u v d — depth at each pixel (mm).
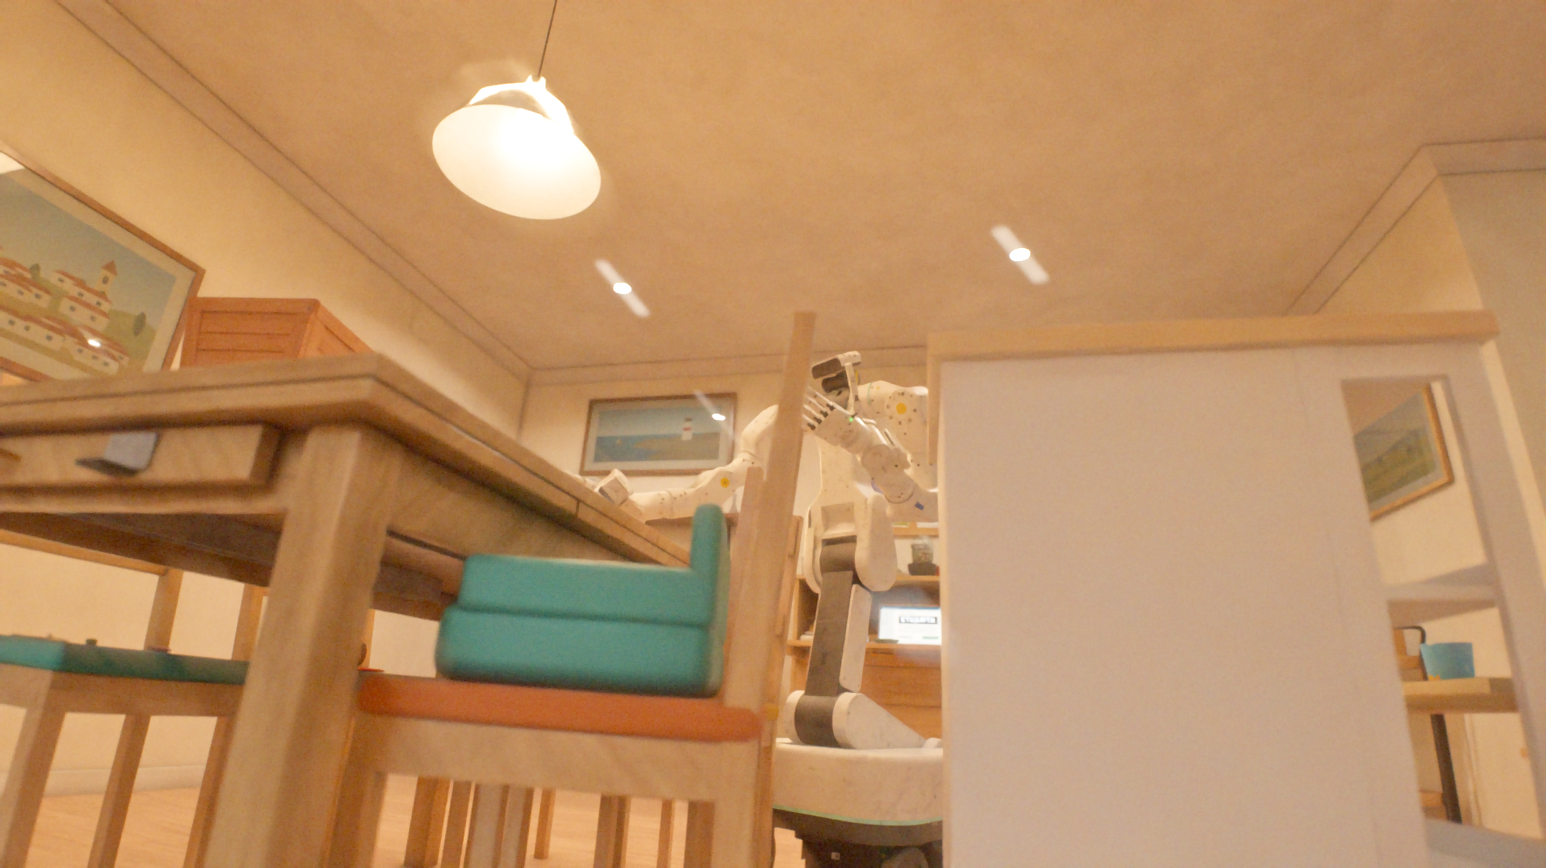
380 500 677
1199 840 627
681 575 757
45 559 2111
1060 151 2665
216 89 2591
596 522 1039
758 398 4427
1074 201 2922
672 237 3352
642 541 1201
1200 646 681
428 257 3622
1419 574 2657
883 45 2285
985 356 827
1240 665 667
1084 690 693
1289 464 715
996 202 2967
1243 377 755
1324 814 610
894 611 3465
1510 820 2141
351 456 647
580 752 668
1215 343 760
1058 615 722
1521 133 2332
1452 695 888
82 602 2211
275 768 560
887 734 1814
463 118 1661
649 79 2479
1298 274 3256
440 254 3591
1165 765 654
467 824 2388
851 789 1571
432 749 674
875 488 4041
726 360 4509
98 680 926
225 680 1103
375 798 671
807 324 807
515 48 2379
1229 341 757
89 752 2203
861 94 2483
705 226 3257
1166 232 3058
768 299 3821
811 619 3808
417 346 3835
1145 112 2451
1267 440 728
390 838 2075
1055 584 732
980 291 3611
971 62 2320
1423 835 584
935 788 1636
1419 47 2078
